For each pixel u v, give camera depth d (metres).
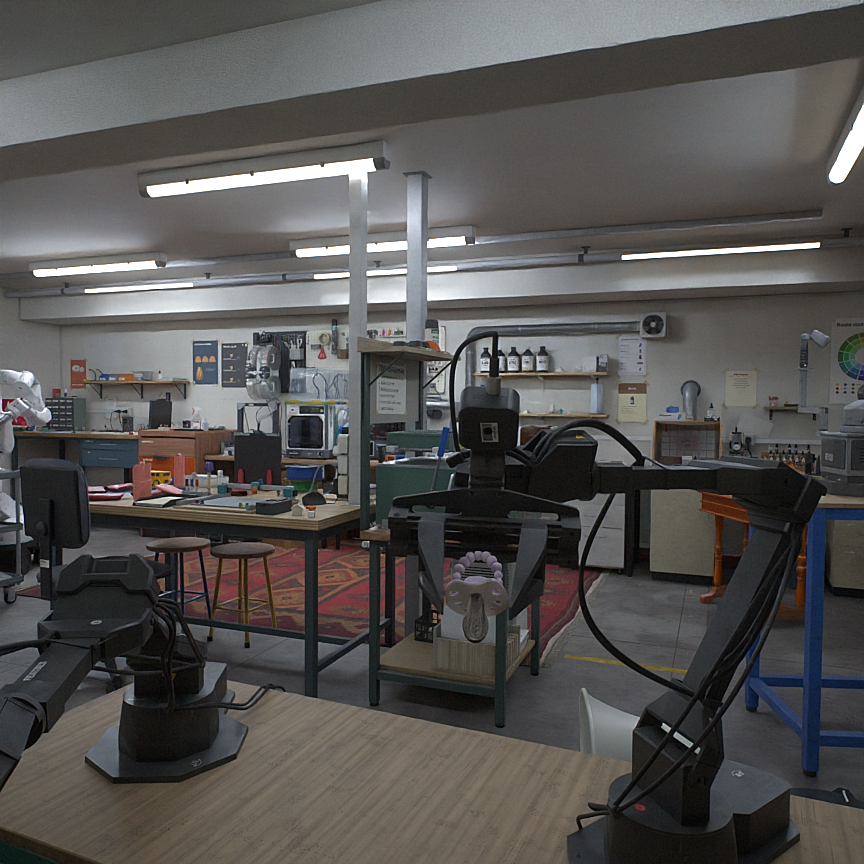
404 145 3.123
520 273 5.416
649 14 1.756
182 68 2.249
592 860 0.780
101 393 7.516
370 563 2.891
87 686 3.089
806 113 2.750
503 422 0.567
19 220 4.474
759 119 2.811
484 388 0.574
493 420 0.566
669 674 3.277
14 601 4.342
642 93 2.584
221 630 3.861
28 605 4.304
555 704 2.940
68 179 3.638
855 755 2.529
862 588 4.551
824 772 2.410
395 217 4.333
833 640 3.771
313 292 6.047
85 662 0.667
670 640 3.752
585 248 5.096
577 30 1.817
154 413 6.486
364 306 3.219
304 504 3.225
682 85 2.517
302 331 6.626
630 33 1.773
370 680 2.909
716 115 2.775
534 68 1.917
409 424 3.548
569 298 5.511
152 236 4.880
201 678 1.050
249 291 6.268
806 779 2.364
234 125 2.328
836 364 5.121
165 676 0.861
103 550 5.907
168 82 2.270
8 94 2.513
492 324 6.008
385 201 3.992
